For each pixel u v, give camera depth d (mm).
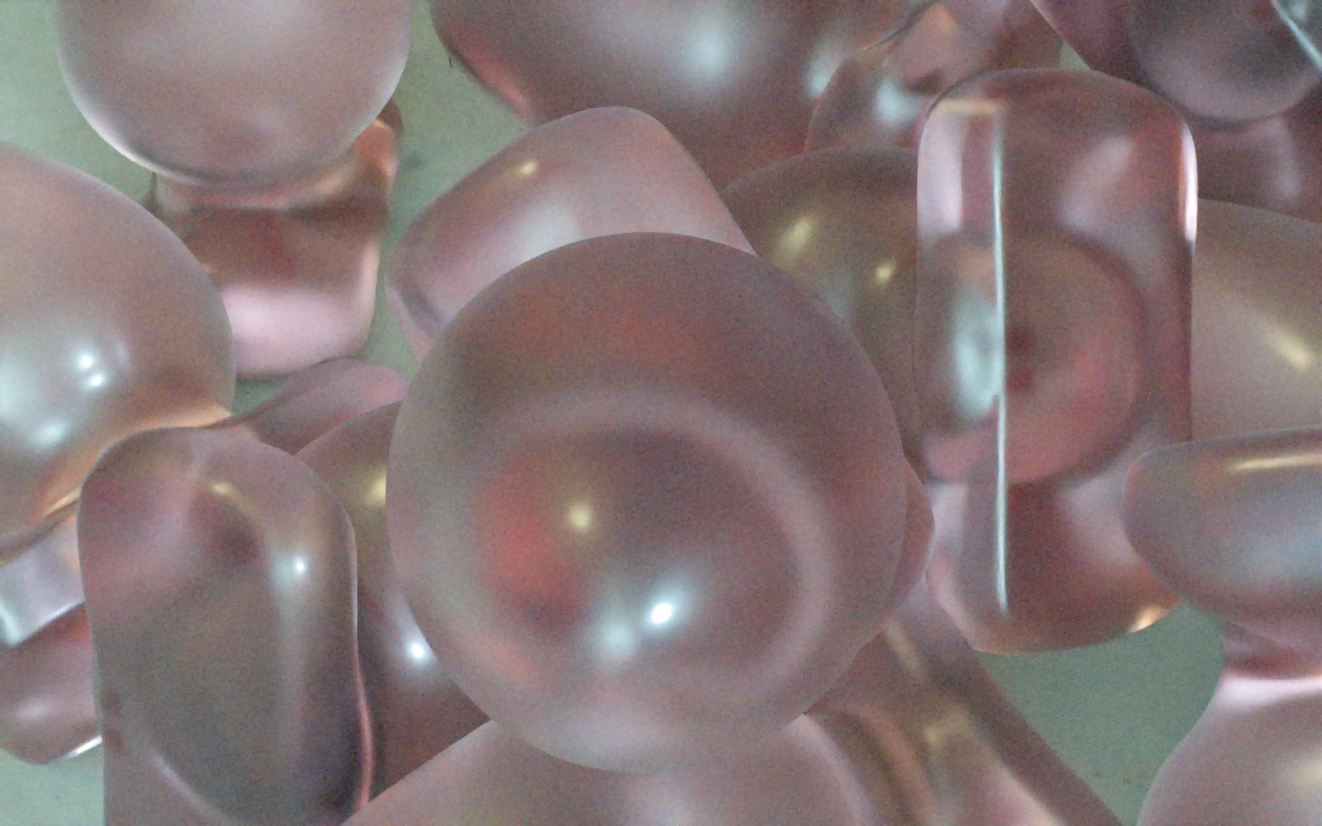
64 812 449
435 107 585
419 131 579
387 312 537
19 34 613
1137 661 463
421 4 614
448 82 592
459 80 592
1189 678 460
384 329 533
